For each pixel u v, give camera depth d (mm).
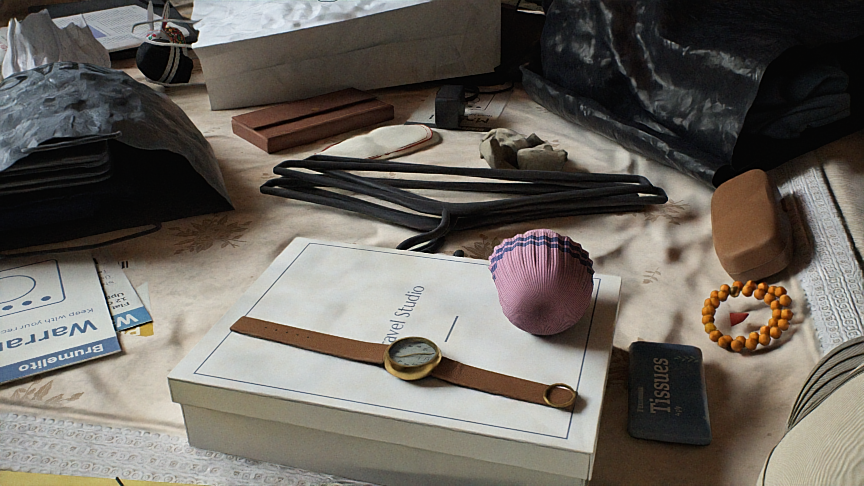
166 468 510
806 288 631
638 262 727
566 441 438
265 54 1085
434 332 534
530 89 1066
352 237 782
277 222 814
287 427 492
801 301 622
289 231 795
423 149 981
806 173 793
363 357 503
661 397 533
